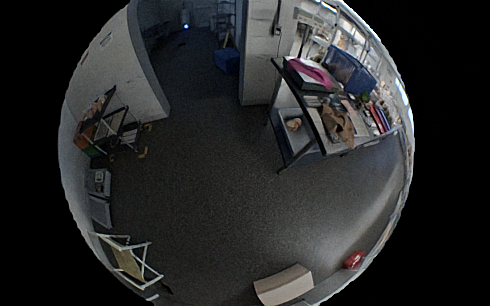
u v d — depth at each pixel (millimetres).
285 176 1363
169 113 1741
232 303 565
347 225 1008
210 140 1547
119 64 712
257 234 1087
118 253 457
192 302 492
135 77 971
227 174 1370
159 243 962
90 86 615
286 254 956
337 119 541
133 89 1096
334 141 553
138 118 1548
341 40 1756
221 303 556
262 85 1501
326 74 717
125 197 1155
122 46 547
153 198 1203
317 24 474
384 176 1242
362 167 1380
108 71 682
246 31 839
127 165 1355
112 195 1126
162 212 1143
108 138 952
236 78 2107
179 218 1133
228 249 1008
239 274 855
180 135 1573
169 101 1857
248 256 970
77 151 839
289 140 1074
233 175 1366
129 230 954
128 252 516
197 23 4653
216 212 1188
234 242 1047
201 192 1275
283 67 843
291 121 1246
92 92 719
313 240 1001
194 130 1608
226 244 1034
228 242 1045
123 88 1010
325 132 580
